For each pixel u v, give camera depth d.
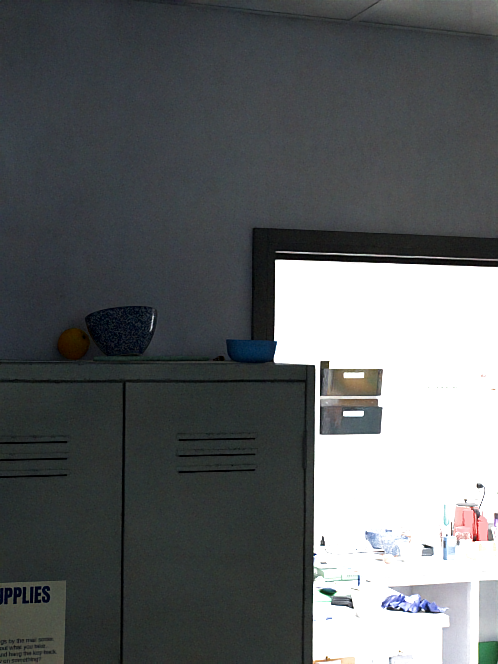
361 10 2.632
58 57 2.510
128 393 2.143
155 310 2.374
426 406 6.247
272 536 2.233
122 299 2.553
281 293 5.983
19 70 2.483
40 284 2.495
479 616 6.346
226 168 2.632
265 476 2.229
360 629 4.370
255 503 2.222
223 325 2.628
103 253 2.540
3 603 2.067
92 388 2.121
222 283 2.628
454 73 2.821
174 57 2.594
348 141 2.730
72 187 2.518
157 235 2.579
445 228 2.811
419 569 5.482
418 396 6.233
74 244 2.519
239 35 2.644
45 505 2.092
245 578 2.215
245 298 2.645
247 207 2.648
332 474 6.069
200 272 2.611
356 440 6.115
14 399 2.076
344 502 6.091
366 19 2.708
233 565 2.207
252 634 2.218
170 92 2.591
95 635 2.121
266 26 2.665
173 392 2.171
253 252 2.641
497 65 2.860
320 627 4.318
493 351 6.383
